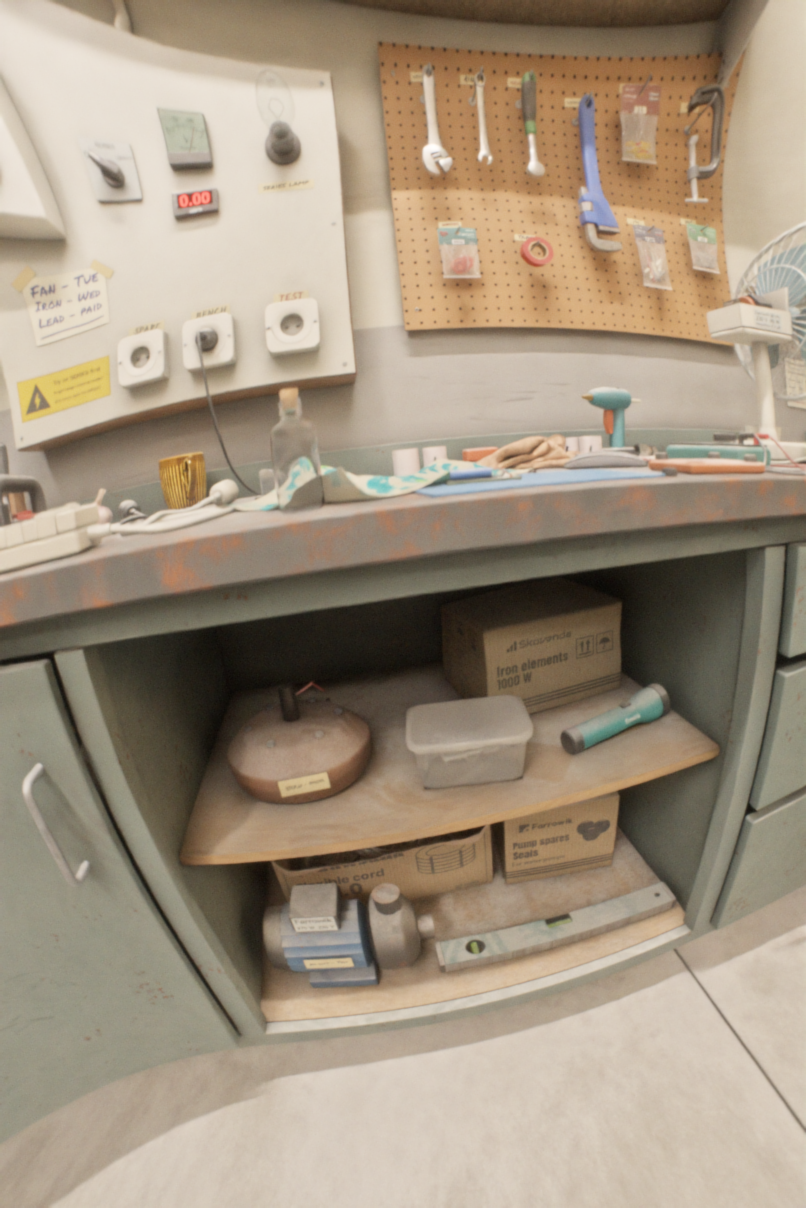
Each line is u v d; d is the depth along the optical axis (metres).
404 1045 0.675
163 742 0.563
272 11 0.694
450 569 0.429
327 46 0.715
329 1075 0.623
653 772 0.604
